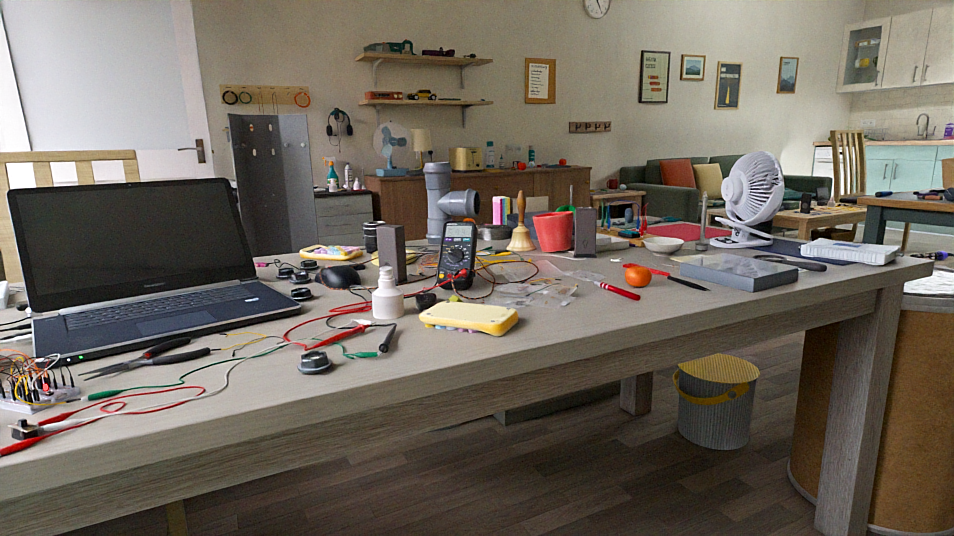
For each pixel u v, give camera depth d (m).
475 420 2.098
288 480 1.757
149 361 0.767
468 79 4.330
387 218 3.799
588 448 1.895
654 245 1.367
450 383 0.752
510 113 4.554
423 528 1.526
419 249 1.538
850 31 6.160
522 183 4.231
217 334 0.890
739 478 1.717
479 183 4.065
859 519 1.430
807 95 6.172
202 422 0.616
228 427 0.629
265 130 1.951
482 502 1.628
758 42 5.671
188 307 0.981
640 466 1.787
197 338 0.874
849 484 1.396
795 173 6.348
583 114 4.881
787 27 5.816
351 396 0.690
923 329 1.339
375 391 0.703
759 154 1.411
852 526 1.421
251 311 0.949
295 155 1.995
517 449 1.898
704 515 1.555
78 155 1.524
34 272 0.963
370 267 1.334
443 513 1.585
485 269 1.261
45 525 0.609
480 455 1.868
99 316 0.944
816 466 1.577
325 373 0.731
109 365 0.752
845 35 6.205
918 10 5.862
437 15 4.120
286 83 3.747
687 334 1.018
